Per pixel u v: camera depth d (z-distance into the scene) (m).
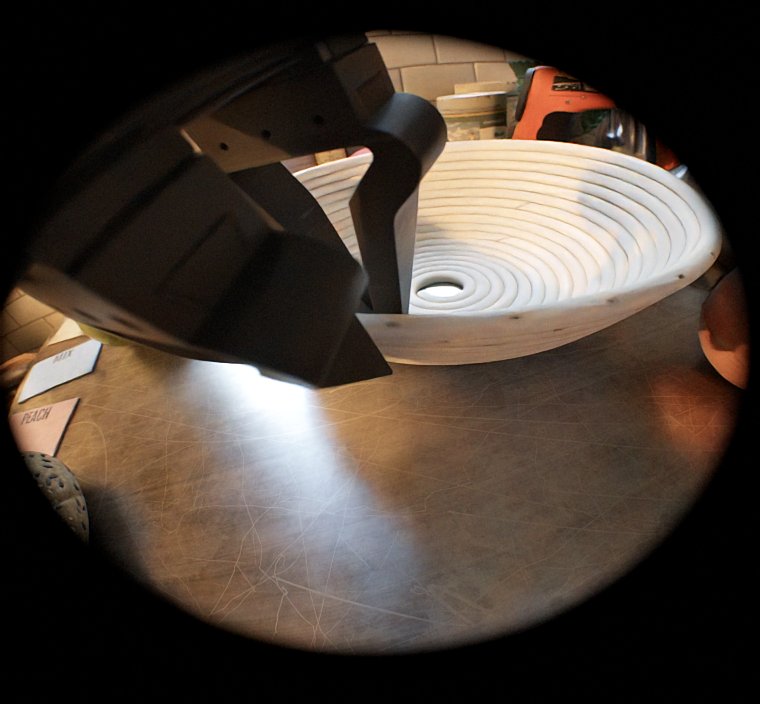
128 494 0.137
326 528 0.115
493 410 0.142
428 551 0.103
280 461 0.140
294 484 0.131
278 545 0.112
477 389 0.153
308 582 0.101
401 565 0.101
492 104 0.351
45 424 0.180
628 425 0.124
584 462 0.117
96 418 0.180
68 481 0.119
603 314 0.074
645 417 0.125
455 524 0.109
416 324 0.079
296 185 0.083
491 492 0.115
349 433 0.146
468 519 0.109
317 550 0.109
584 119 0.289
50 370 0.229
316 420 0.155
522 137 0.262
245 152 0.061
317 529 0.115
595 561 0.089
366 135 0.050
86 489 0.141
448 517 0.111
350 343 0.062
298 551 0.110
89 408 0.188
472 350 0.095
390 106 0.053
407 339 0.084
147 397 0.187
